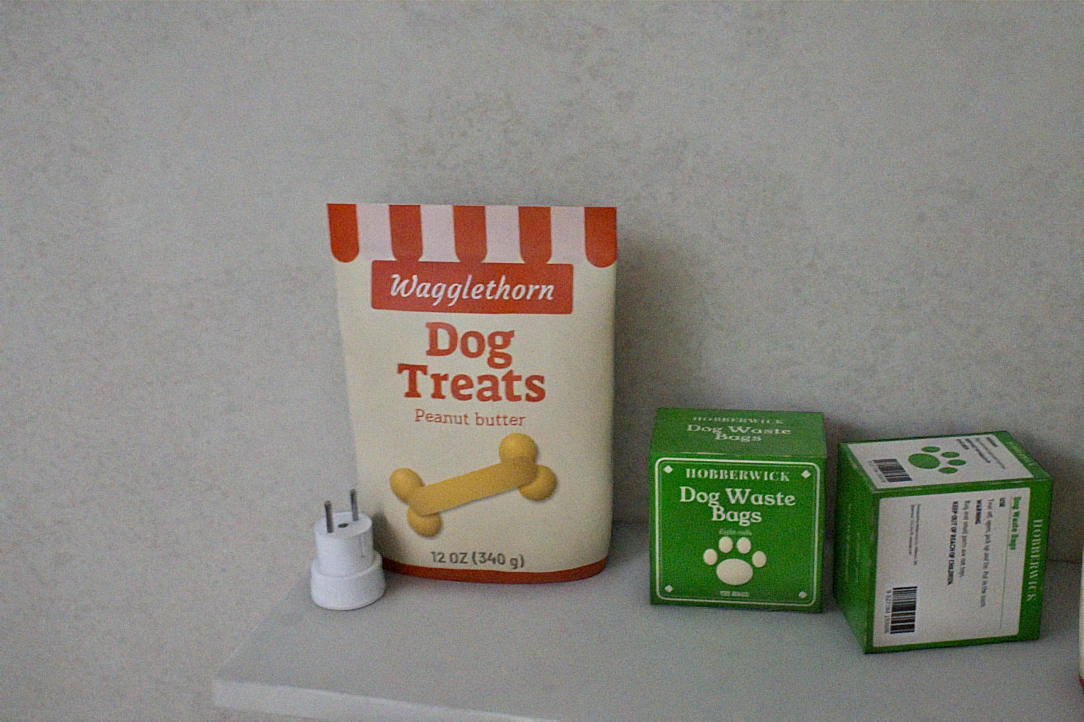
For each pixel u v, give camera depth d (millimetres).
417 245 779
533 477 788
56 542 1007
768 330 826
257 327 909
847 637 751
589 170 821
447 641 755
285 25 838
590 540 807
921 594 727
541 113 817
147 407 950
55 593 1023
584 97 808
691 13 778
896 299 802
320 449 928
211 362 926
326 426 921
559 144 820
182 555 984
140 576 999
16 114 902
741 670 723
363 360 792
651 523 771
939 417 818
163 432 954
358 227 781
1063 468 810
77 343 947
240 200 883
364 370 793
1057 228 767
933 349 806
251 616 986
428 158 843
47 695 1057
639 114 803
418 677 723
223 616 992
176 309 920
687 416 801
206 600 991
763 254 812
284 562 964
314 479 937
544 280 771
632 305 842
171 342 929
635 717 686
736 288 823
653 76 794
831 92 773
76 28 872
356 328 790
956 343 801
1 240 935
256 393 926
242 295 904
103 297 930
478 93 822
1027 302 784
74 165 903
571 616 778
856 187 787
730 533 766
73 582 1015
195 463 956
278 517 953
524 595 801
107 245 917
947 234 783
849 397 827
